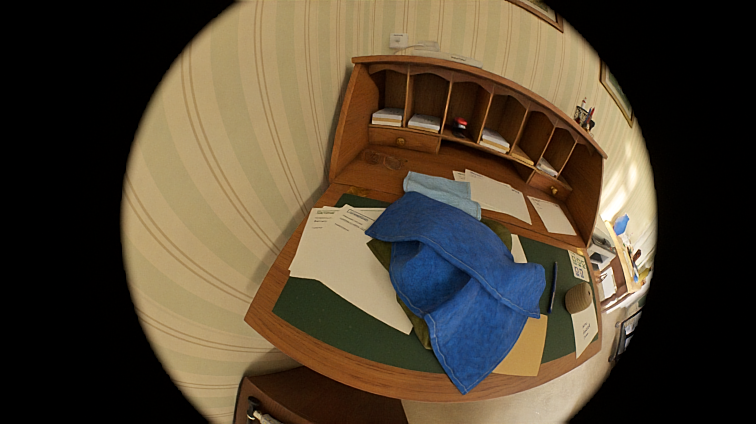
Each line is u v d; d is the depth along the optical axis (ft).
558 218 1.068
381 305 0.625
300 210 1.205
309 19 0.364
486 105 1.078
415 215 0.812
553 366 0.292
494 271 0.546
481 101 1.214
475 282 0.526
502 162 1.719
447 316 0.464
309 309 0.593
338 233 0.863
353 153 1.421
